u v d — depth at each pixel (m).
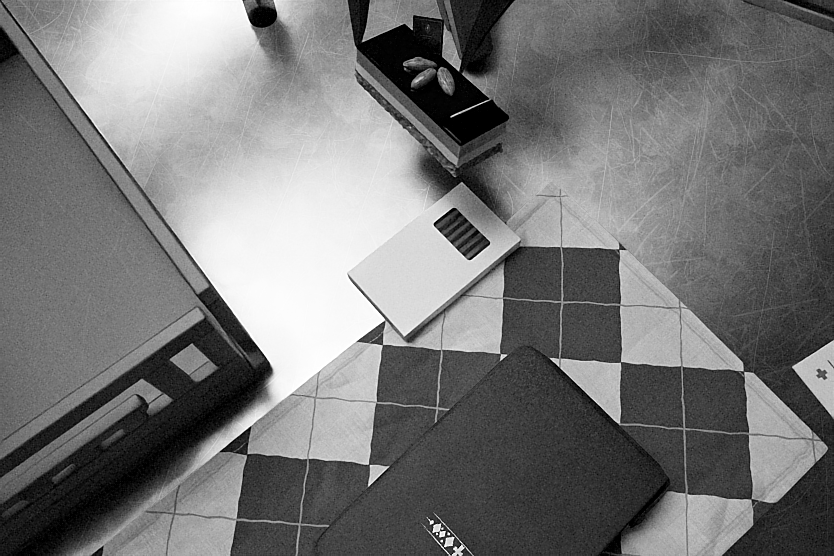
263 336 0.626
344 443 0.594
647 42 0.722
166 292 0.628
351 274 0.629
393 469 0.551
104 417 0.502
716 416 0.598
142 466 0.591
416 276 0.626
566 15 0.734
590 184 0.671
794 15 0.723
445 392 0.607
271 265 0.648
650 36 0.724
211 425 0.601
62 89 0.522
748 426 0.595
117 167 0.501
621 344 0.619
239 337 0.563
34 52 0.533
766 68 0.710
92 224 0.650
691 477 0.582
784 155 0.678
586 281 0.638
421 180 0.674
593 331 0.623
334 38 0.728
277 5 0.742
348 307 0.634
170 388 0.513
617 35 0.725
